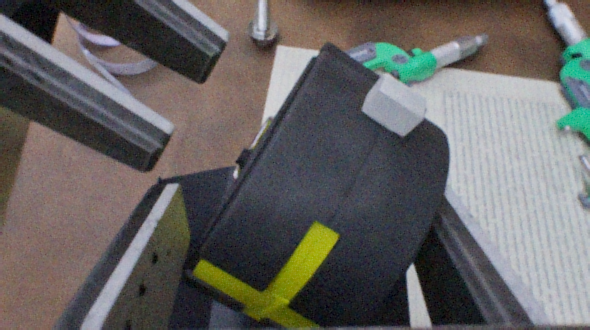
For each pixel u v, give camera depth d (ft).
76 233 1.083
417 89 1.395
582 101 1.332
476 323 0.243
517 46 1.532
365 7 1.586
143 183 1.165
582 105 1.329
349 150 0.307
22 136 4.611
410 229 0.307
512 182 1.238
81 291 0.244
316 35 1.496
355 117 0.321
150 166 0.373
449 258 0.285
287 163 0.294
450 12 1.602
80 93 0.314
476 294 0.246
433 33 1.538
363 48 1.379
